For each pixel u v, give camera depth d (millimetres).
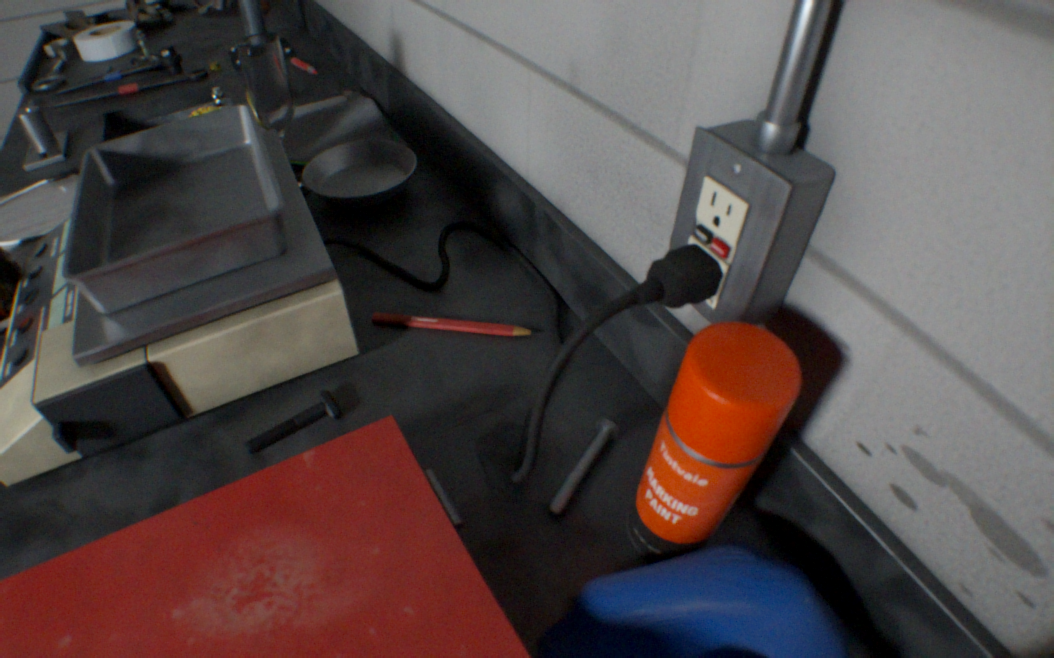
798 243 320
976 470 274
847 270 311
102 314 415
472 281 631
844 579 377
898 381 304
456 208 730
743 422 280
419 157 822
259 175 561
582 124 486
